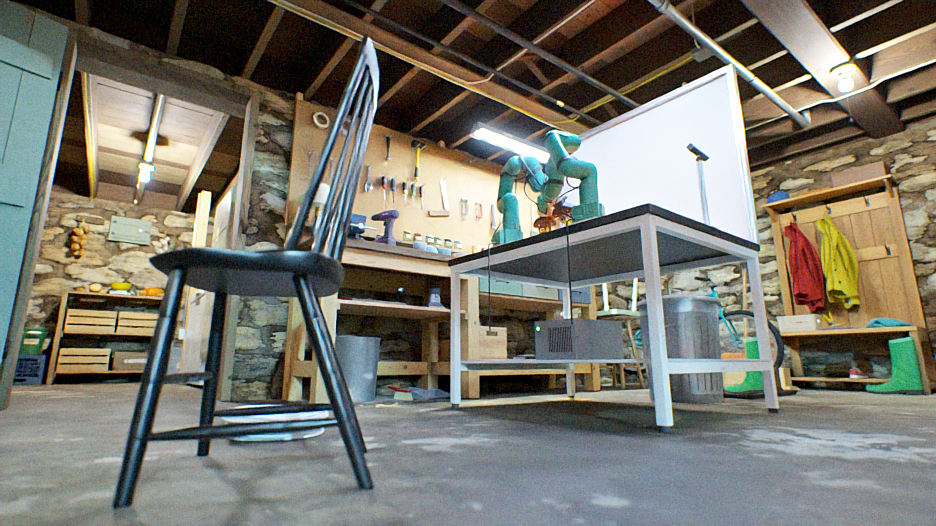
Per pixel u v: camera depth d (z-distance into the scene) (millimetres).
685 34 2829
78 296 4888
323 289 1060
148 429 746
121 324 4874
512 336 4081
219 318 1107
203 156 4195
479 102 3744
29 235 2255
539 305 3731
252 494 772
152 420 755
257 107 3046
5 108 2197
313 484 838
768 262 4341
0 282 2106
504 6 2752
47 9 2560
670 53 2894
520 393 3398
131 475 717
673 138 2596
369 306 2704
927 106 3461
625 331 5109
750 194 2216
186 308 4780
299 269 864
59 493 776
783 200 4071
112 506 701
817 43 2678
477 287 3130
